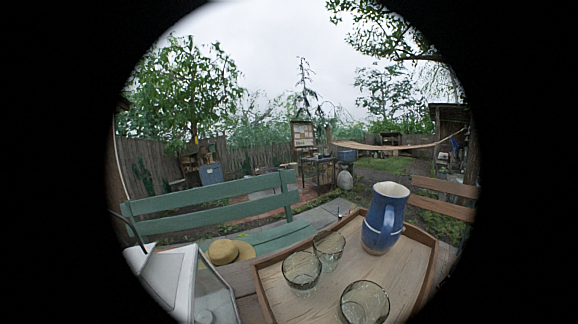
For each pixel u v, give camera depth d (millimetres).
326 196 2082
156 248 735
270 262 240
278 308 133
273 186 813
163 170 1757
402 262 165
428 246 163
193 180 2933
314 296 154
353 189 2311
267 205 787
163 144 1797
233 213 684
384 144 6723
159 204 457
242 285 184
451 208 263
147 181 1185
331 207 1763
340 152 5172
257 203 758
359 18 930
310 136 4419
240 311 121
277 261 251
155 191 1390
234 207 691
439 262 109
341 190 2319
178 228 504
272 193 2582
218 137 3032
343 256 245
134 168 894
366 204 1654
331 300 139
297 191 889
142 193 1030
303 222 847
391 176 2692
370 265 194
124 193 657
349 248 267
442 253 123
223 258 416
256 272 197
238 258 490
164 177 1767
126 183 719
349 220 380
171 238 989
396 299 95
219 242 506
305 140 4353
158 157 1601
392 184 239
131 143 837
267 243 650
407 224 233
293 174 882
